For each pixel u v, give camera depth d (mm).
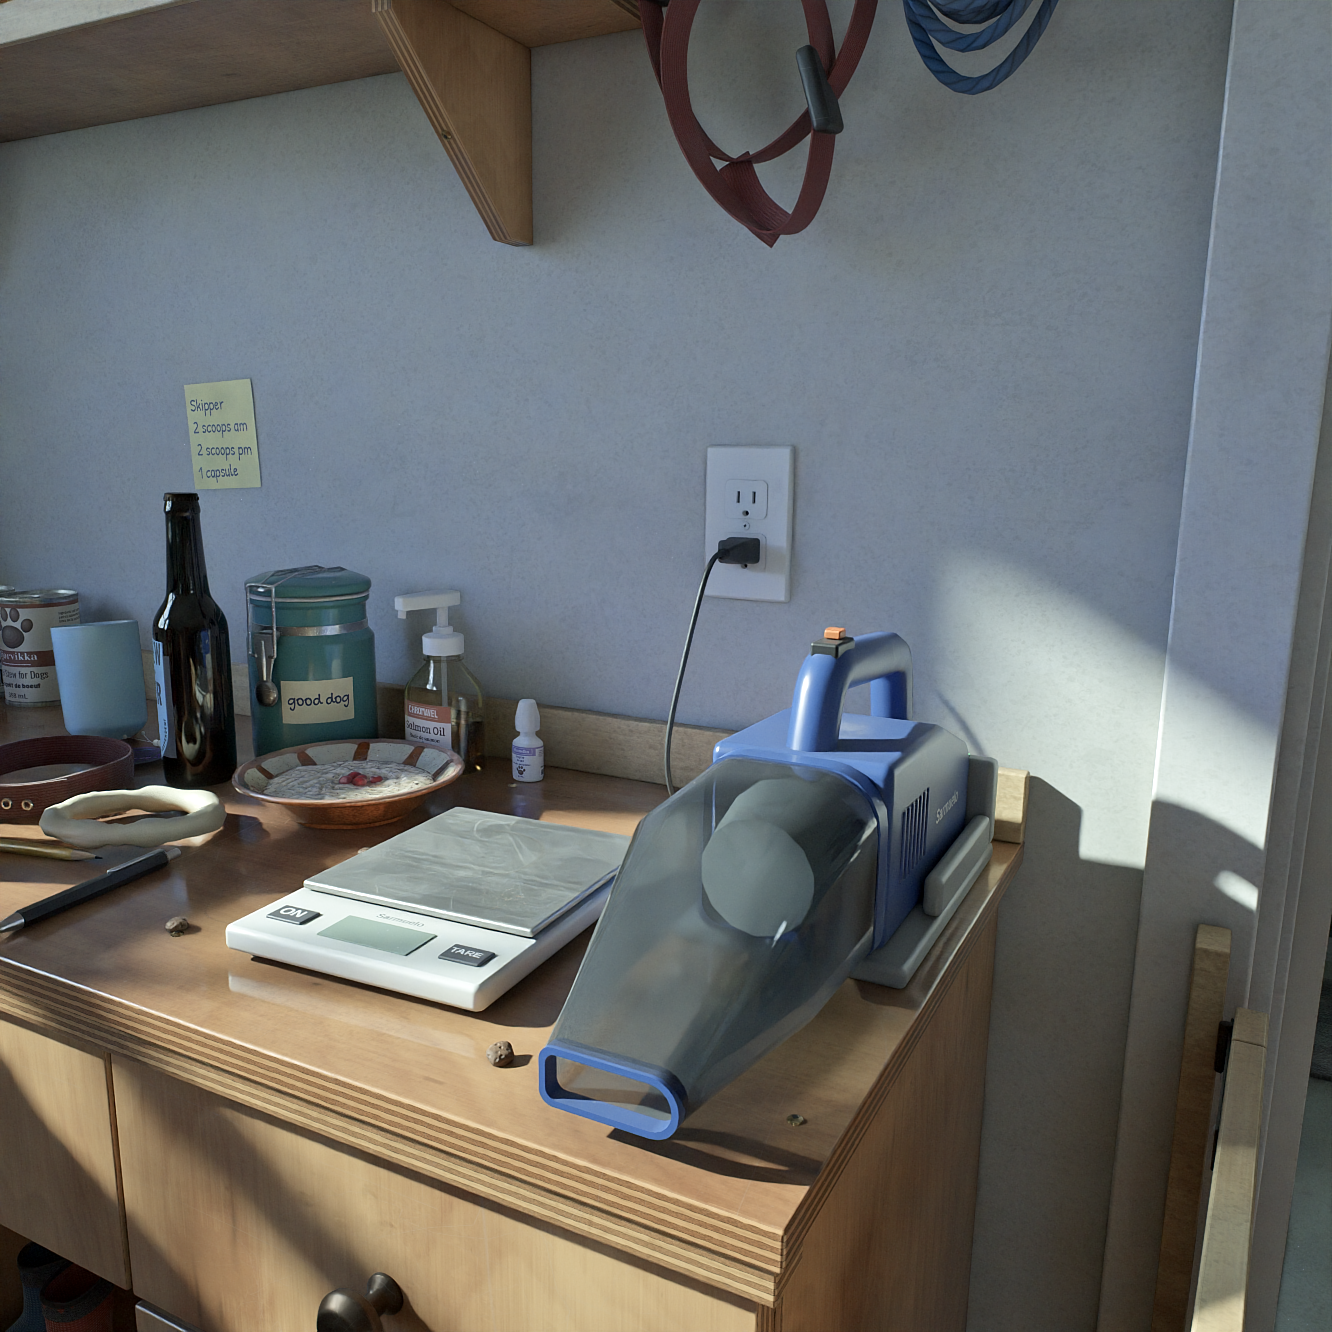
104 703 976
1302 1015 877
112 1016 549
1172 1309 733
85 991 556
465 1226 483
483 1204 476
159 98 993
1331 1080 2014
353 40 844
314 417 1022
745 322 816
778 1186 413
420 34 748
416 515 987
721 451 837
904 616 799
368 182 950
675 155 819
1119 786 751
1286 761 702
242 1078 517
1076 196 702
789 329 802
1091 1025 787
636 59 821
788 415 813
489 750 974
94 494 1181
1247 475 671
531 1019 530
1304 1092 886
